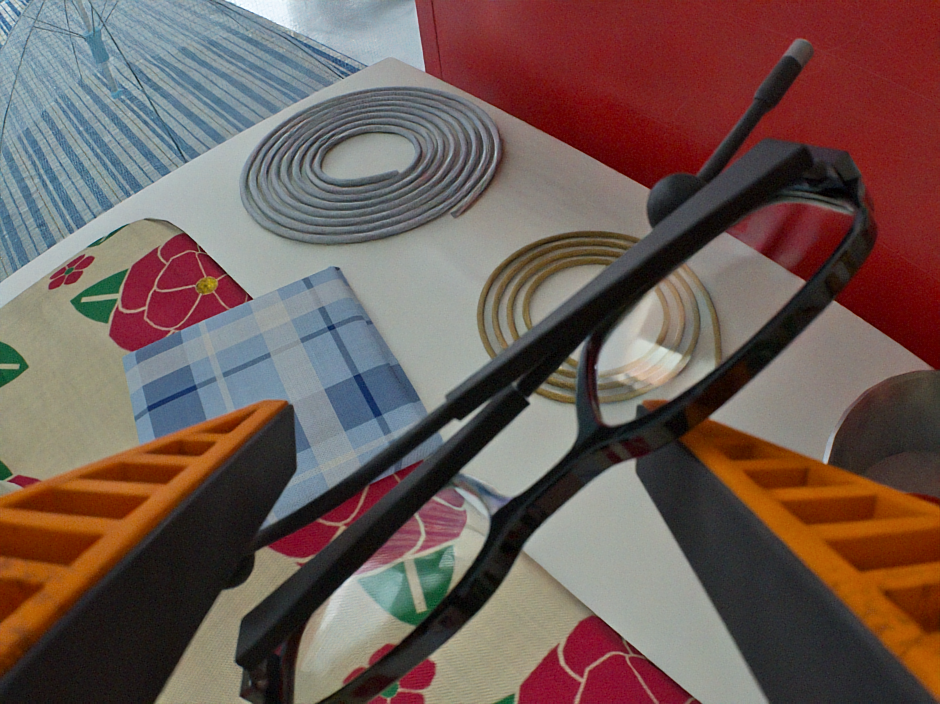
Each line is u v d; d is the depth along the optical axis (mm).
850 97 221
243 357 251
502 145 331
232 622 195
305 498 214
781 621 56
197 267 296
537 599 194
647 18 273
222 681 184
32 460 238
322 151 337
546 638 186
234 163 345
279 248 299
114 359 266
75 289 296
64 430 245
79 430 245
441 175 315
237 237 307
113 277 298
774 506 66
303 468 220
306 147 342
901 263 243
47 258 316
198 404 239
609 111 326
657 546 201
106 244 315
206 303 281
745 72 252
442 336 259
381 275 282
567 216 295
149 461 79
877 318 268
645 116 309
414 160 324
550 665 181
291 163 339
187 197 332
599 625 188
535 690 177
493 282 274
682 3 254
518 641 187
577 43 313
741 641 65
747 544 66
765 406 227
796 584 54
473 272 279
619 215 292
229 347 255
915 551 58
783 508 65
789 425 222
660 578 195
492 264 280
